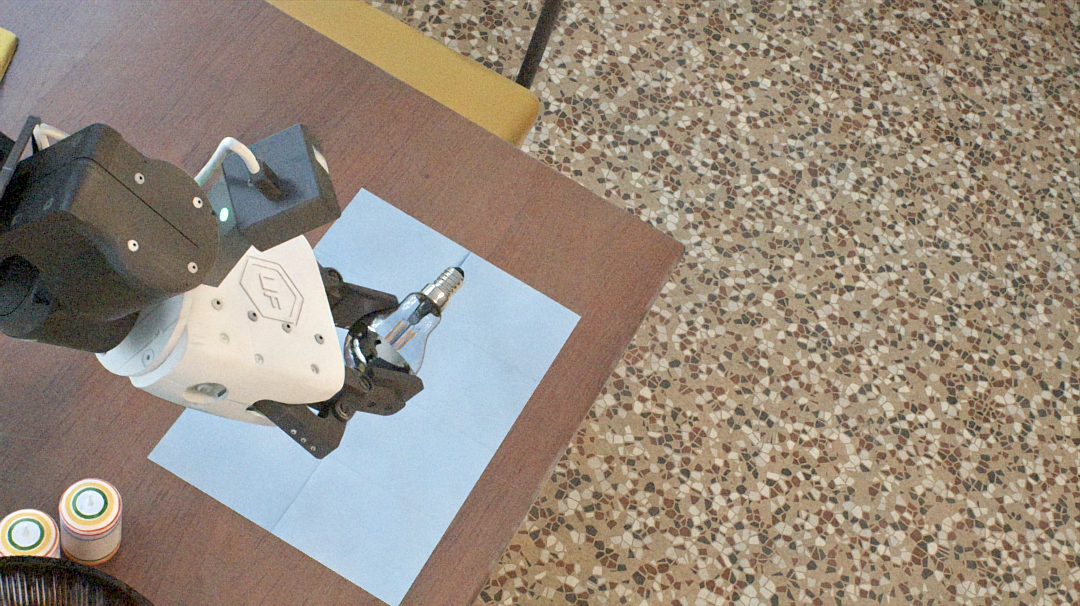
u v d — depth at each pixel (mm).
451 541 1167
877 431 2220
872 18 2643
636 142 2390
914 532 2149
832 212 2407
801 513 2124
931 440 2233
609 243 1340
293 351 779
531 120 1773
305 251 828
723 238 2334
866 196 2439
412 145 1345
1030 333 2373
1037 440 2275
